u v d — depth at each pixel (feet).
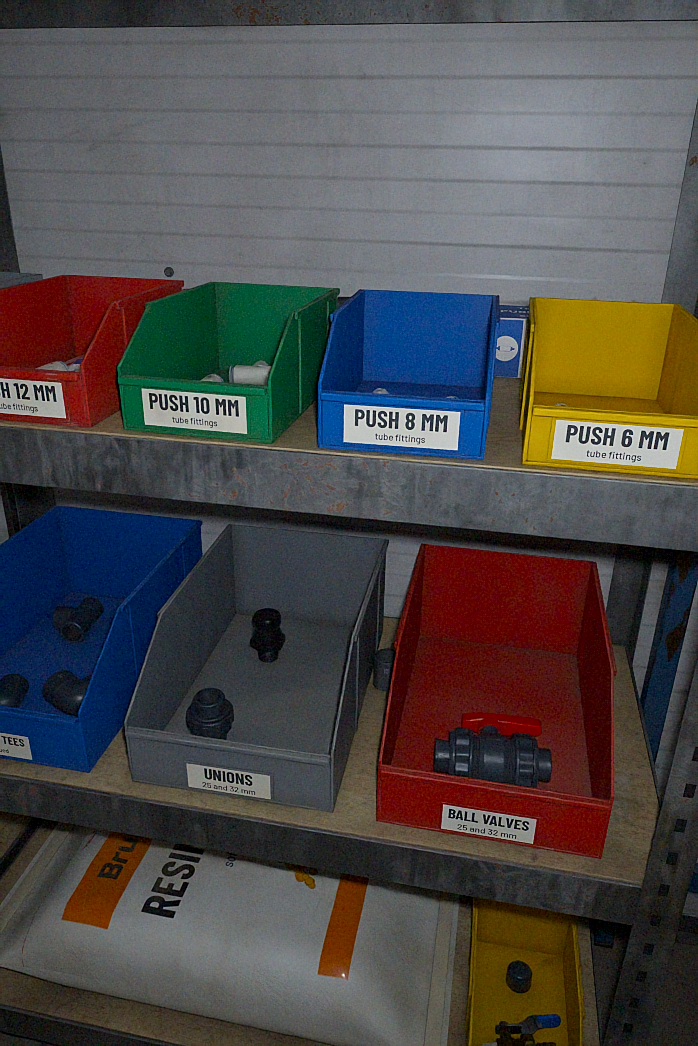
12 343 2.308
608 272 2.809
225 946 2.964
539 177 2.729
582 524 1.823
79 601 3.601
